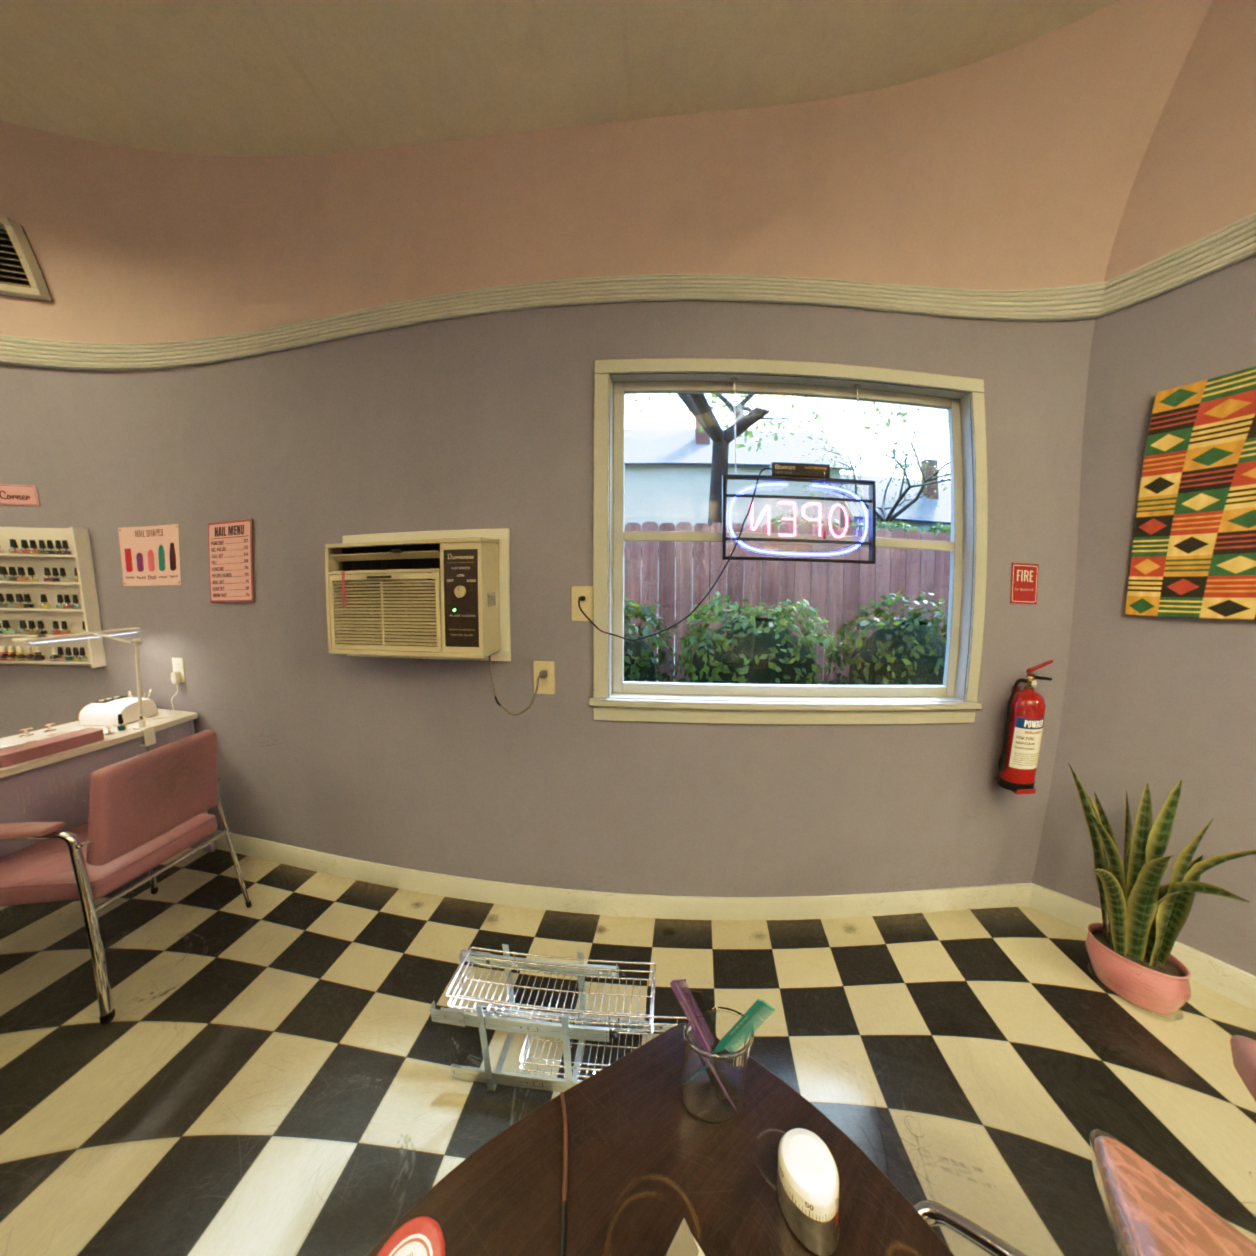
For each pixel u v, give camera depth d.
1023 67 1.678
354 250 2.012
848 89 1.714
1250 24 1.592
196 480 2.230
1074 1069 1.364
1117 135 1.675
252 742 2.360
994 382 1.806
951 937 1.893
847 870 2.113
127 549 2.322
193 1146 1.192
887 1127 1.197
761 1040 1.491
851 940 1.964
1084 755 1.866
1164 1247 0.696
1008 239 1.732
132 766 1.510
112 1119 1.273
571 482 2.045
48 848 1.660
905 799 2.050
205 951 1.753
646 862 2.199
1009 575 1.895
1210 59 1.622
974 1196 1.098
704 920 2.187
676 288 1.882
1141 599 1.675
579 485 2.043
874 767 2.049
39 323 2.218
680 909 2.196
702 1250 0.478
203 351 2.122
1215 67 1.614
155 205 2.085
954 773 2.015
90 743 1.867
